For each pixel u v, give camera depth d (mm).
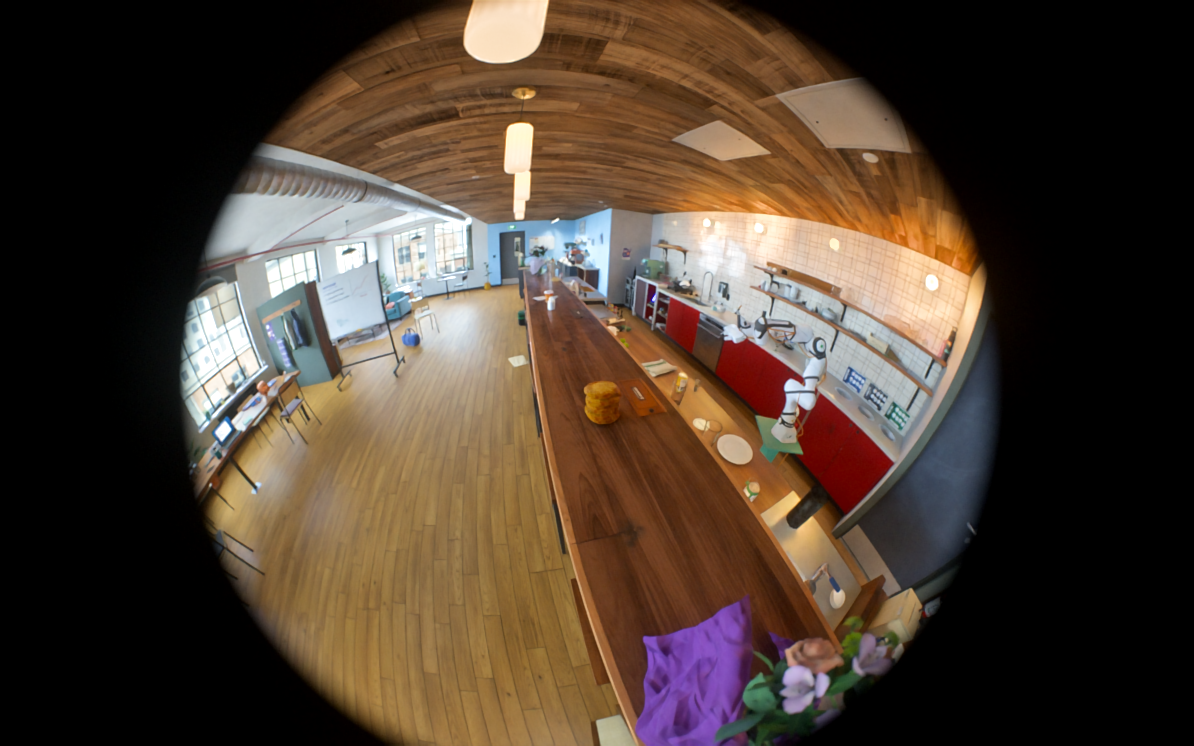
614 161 1625
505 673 591
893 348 1009
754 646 214
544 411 875
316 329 2260
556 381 1044
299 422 1779
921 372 705
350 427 1978
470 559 1200
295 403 1487
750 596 324
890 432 981
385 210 3412
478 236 7274
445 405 2532
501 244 7839
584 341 1409
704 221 3234
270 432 1392
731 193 1877
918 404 746
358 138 365
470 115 627
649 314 5049
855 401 1391
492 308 5871
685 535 492
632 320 5235
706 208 3042
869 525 809
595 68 377
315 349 2360
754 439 2253
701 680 140
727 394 2973
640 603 356
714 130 734
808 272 1885
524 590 1088
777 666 85
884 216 519
